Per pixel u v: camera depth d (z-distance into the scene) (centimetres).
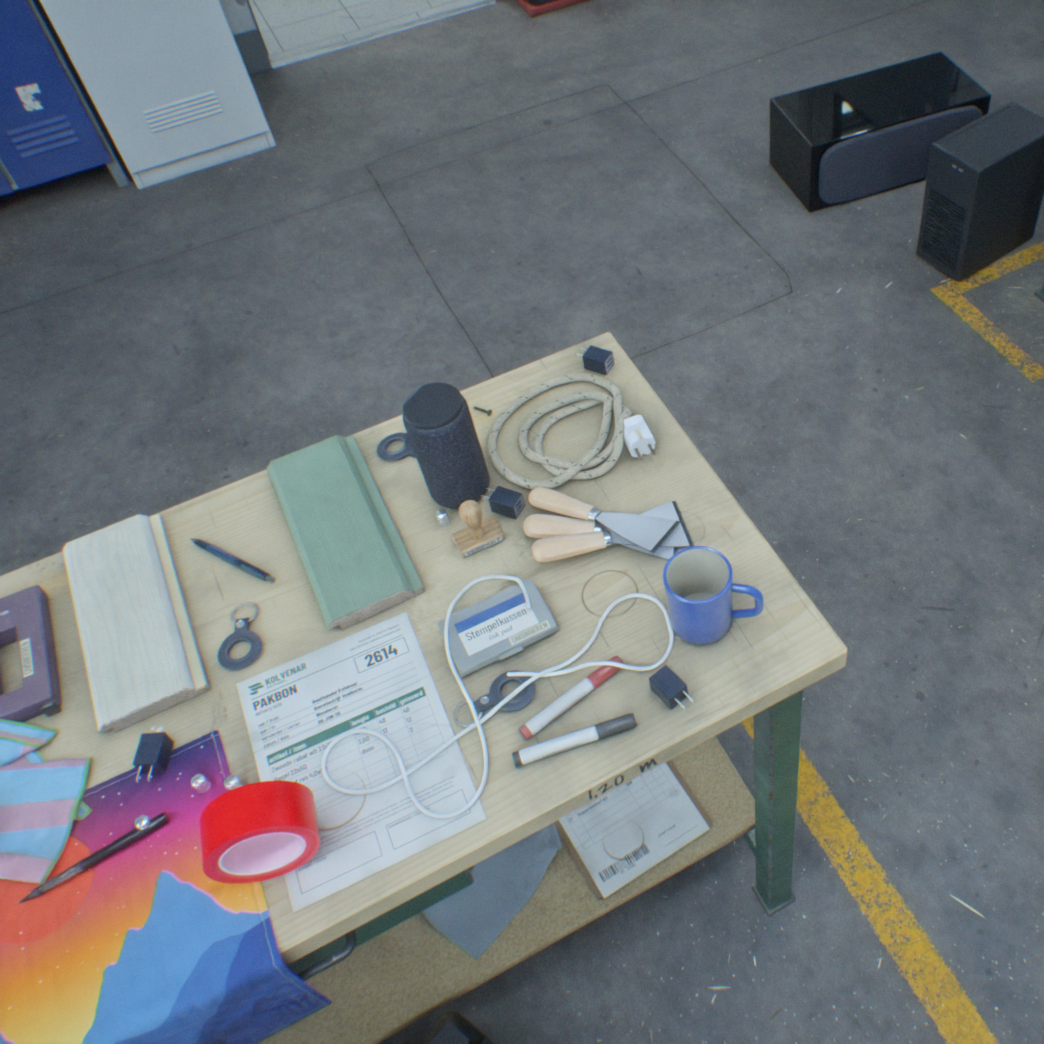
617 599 132.3
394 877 111.9
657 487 144.2
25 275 327.1
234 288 318.1
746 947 191.2
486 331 300.4
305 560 136.8
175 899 111.4
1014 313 294.4
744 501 256.6
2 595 138.0
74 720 125.7
